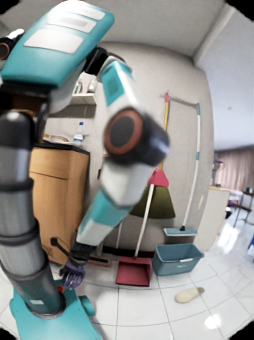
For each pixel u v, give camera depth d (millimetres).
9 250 120
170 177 871
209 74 958
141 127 143
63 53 151
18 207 155
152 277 635
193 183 805
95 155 876
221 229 1229
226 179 3633
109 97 210
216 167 4505
